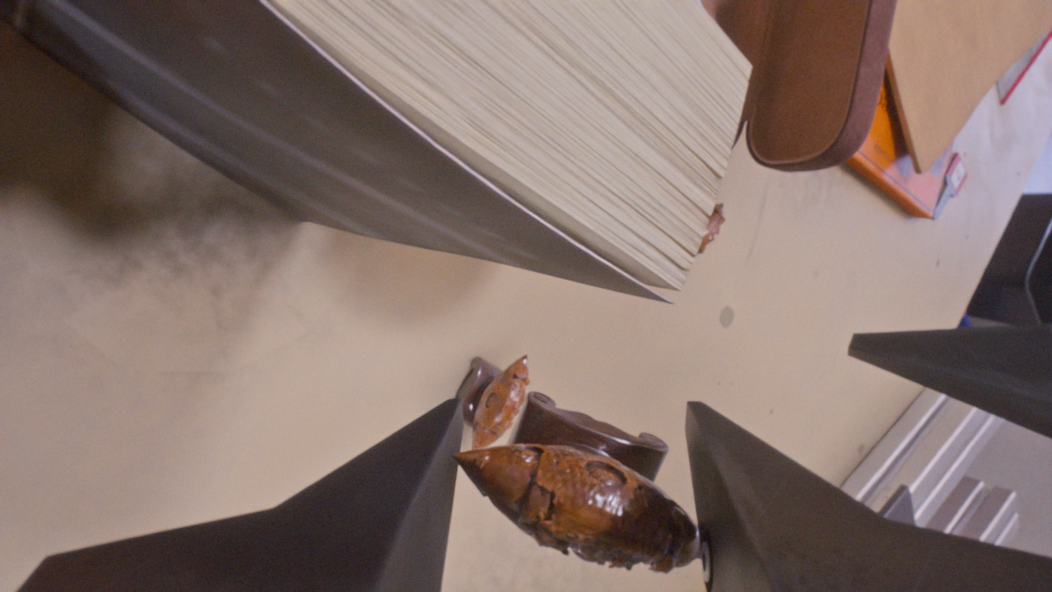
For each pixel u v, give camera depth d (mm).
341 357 277
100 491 235
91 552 80
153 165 231
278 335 262
